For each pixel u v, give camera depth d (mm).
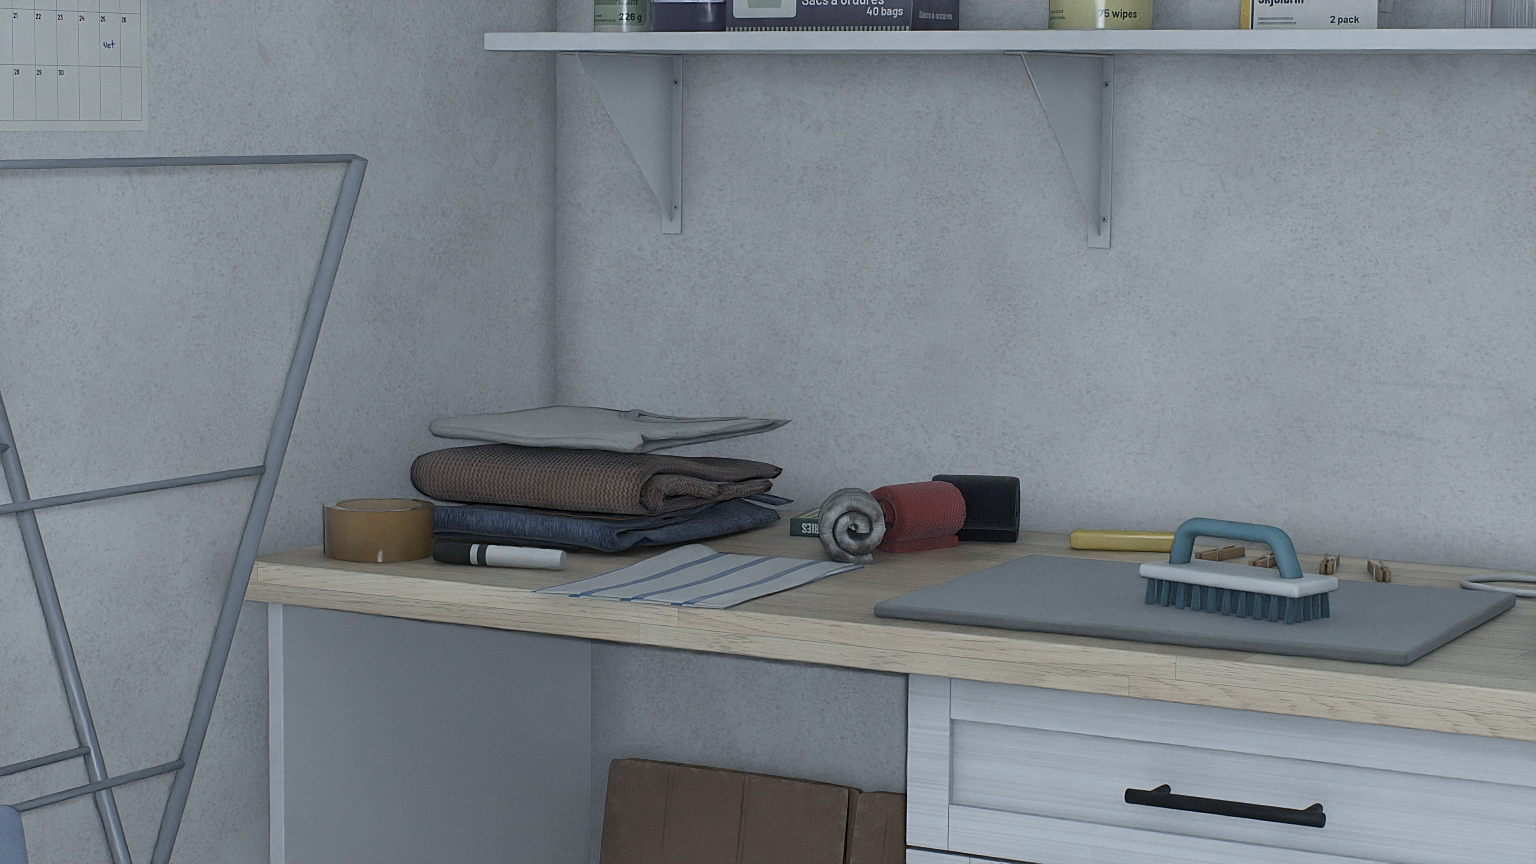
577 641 3399
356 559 2922
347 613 3036
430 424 3254
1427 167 2943
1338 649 2445
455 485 3037
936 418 3224
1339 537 3018
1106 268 3115
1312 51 2826
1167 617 2572
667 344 3379
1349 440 3004
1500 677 2381
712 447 3362
